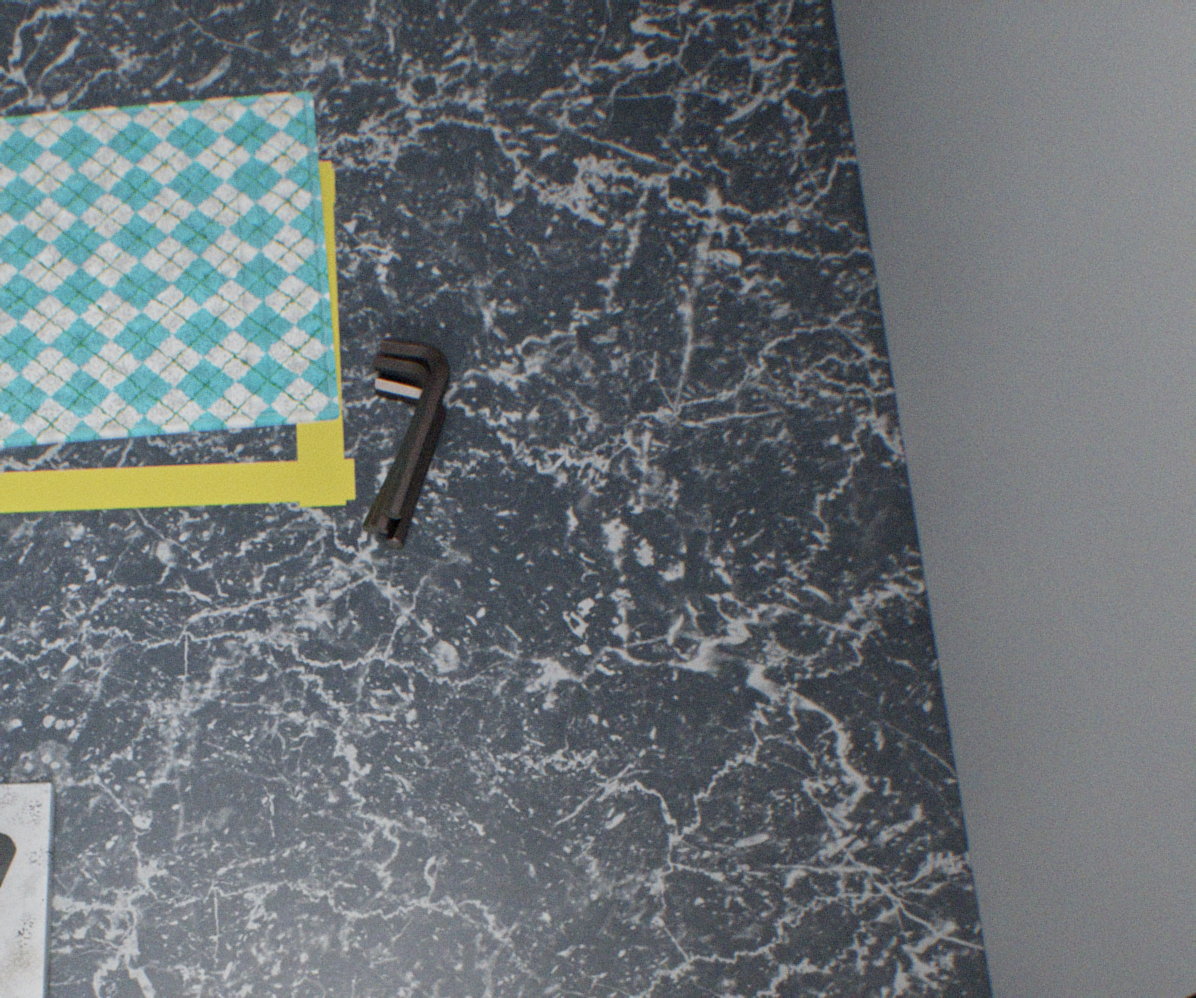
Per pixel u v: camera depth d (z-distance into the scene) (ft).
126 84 4.147
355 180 4.008
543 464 3.714
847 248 3.866
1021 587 3.055
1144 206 2.550
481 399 3.780
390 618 3.604
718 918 3.337
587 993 3.299
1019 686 3.077
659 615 3.572
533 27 4.139
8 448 3.803
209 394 3.807
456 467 3.723
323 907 3.390
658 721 3.489
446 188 3.986
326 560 3.661
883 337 3.778
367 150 4.037
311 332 3.849
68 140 4.079
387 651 3.578
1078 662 2.825
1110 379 2.679
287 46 4.161
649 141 4.001
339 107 4.086
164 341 3.863
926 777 3.415
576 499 3.679
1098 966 2.782
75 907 3.418
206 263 3.932
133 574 3.675
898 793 3.406
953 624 3.403
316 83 4.116
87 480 3.762
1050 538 2.924
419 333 3.849
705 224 3.910
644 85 4.059
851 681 3.496
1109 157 2.661
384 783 3.475
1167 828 2.533
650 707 3.501
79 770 3.522
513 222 3.941
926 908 3.321
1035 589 2.993
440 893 3.386
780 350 3.781
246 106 4.085
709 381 3.764
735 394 3.748
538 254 3.907
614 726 3.490
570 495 3.683
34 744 3.548
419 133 4.046
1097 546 2.742
